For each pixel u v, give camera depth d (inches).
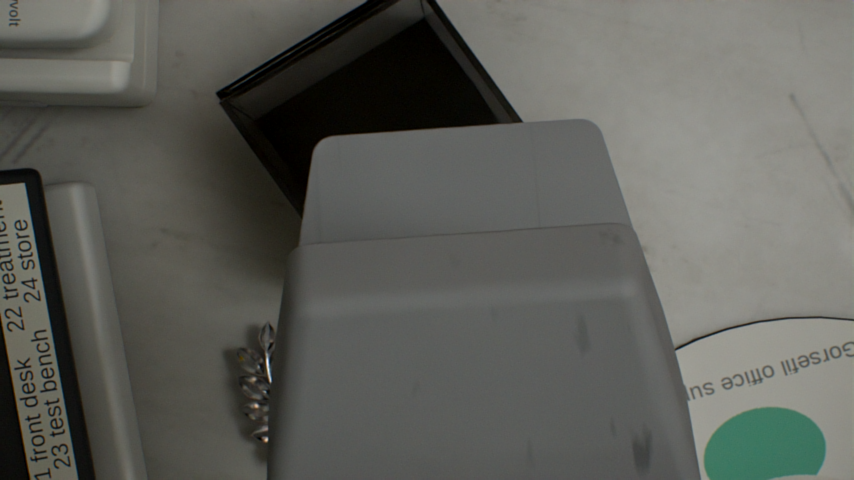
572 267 13.78
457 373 13.89
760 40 28.18
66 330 27.25
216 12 28.32
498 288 13.70
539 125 17.11
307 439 14.09
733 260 28.15
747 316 28.14
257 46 28.31
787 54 28.17
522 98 28.23
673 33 28.20
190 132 28.31
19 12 24.95
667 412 14.06
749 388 28.00
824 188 28.14
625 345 13.82
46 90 25.80
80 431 27.17
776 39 28.17
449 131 17.12
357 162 17.14
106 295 27.72
